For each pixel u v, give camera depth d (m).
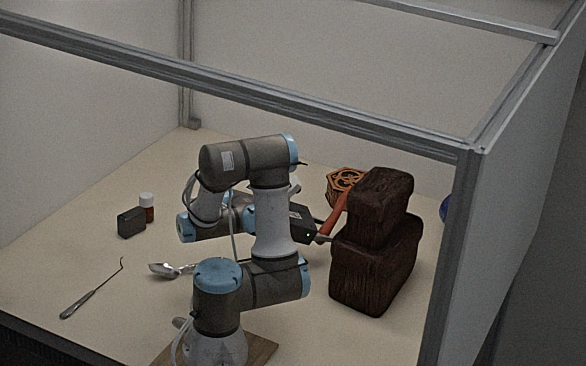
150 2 2.185
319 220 1.956
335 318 1.813
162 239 2.014
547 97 1.520
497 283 1.686
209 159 1.508
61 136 2.017
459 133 2.133
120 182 2.216
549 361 2.452
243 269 1.593
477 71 2.038
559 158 2.165
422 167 2.225
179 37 2.358
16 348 2.677
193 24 2.350
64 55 1.939
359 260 1.767
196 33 2.363
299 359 1.699
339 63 2.200
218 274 1.561
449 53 2.050
